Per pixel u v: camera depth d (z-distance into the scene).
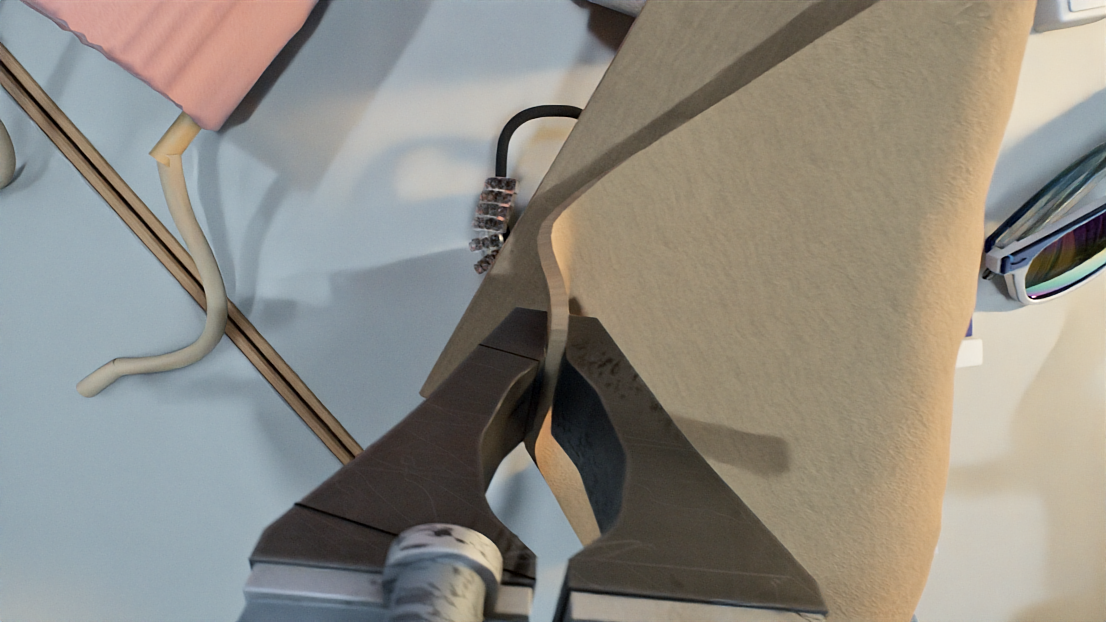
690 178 0.158
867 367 0.154
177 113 0.204
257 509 0.219
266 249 0.212
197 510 0.217
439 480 0.096
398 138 0.213
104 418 0.211
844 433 0.159
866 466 0.160
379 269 0.217
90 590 0.215
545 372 0.143
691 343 0.167
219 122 0.168
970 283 0.154
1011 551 0.256
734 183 0.156
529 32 0.215
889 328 0.151
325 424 0.223
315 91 0.209
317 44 0.207
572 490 0.176
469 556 0.073
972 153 0.139
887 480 0.160
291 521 0.085
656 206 0.161
